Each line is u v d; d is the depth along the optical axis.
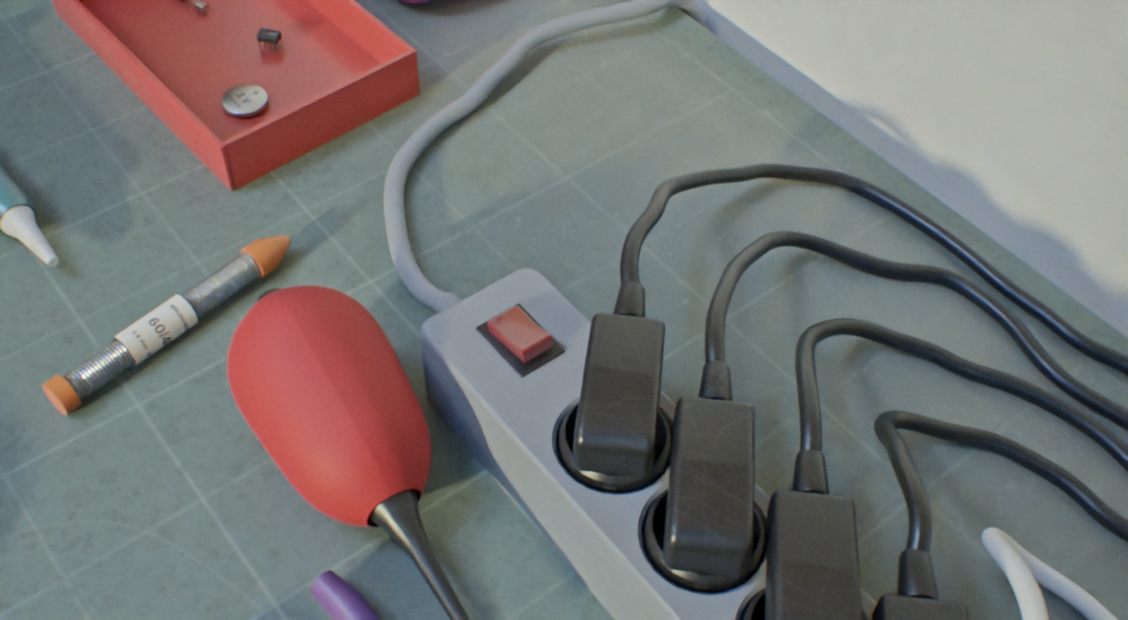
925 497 0.361
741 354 0.466
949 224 0.514
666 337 0.470
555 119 0.551
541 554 0.409
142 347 0.448
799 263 0.497
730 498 0.355
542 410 0.399
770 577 0.344
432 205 0.513
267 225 0.503
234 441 0.434
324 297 0.410
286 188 0.518
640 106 0.558
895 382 0.459
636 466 0.374
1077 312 0.484
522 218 0.510
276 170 0.525
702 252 0.500
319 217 0.497
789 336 0.472
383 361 0.403
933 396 0.455
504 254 0.496
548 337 0.409
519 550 0.409
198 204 0.510
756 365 0.463
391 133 0.542
